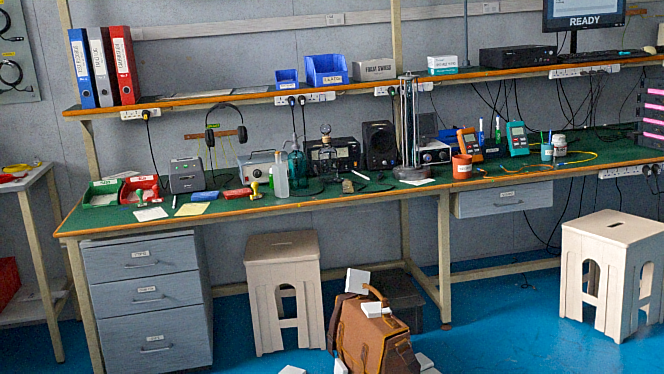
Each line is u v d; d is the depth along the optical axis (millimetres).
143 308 2288
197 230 2466
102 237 2232
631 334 2487
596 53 2860
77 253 2228
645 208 3488
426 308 2834
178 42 2752
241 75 2845
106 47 2432
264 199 2332
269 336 2513
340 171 2622
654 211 3505
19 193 2366
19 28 2594
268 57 2848
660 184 3464
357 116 3008
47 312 2514
